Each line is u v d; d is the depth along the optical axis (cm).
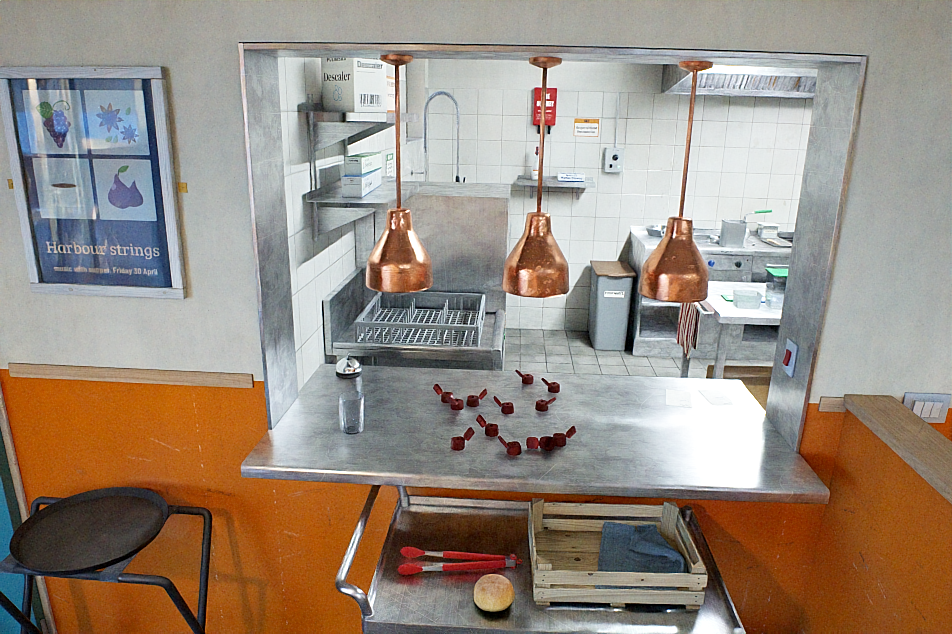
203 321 168.9
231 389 174.2
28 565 149.7
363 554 187.2
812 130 165.0
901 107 144.6
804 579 181.8
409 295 309.6
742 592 184.1
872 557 150.3
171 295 165.1
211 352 171.3
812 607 178.8
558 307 576.8
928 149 146.8
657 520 169.7
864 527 154.5
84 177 158.5
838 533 166.8
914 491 135.6
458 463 161.2
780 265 482.4
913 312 158.0
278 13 146.1
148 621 199.2
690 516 169.8
